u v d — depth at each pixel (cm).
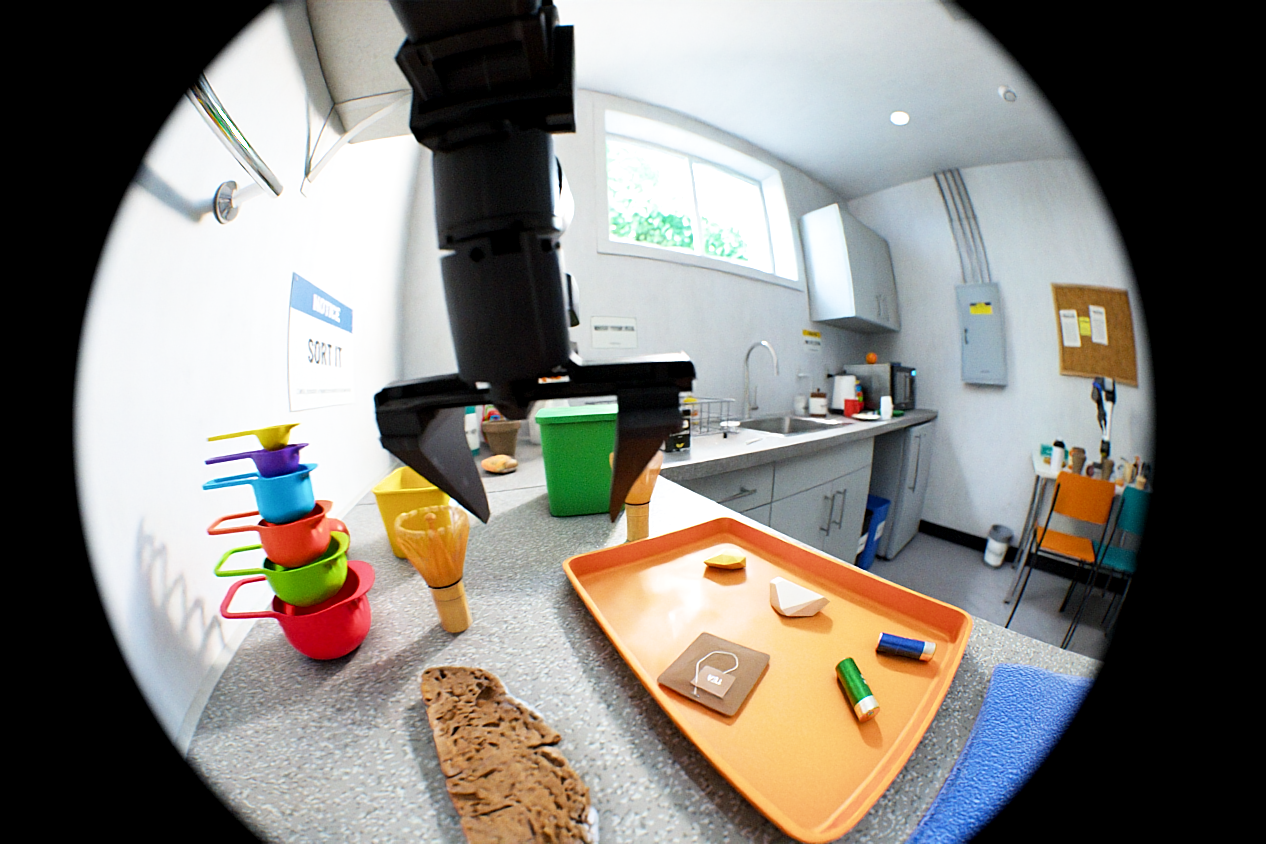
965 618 12.5
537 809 8.0
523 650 21.4
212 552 12.5
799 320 175.2
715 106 120.9
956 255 122.9
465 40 5.5
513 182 10.1
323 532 17.6
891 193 154.3
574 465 47.4
